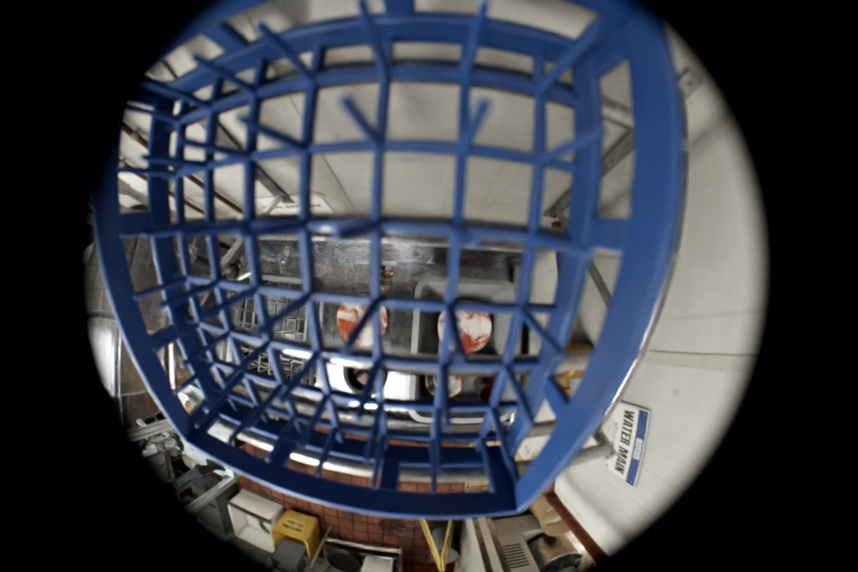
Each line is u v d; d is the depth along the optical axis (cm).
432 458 19.7
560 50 11.2
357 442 24.0
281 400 12.8
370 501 16.3
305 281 17.4
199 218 17.9
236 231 9.3
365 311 15.3
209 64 7.7
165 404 14.1
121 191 20.3
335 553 90.2
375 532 117.0
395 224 16.1
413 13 9.9
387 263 94.8
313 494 15.7
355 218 17.5
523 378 80.9
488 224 17.5
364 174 41.9
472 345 83.2
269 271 93.0
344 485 17.7
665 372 23.6
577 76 12.5
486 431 22.0
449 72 13.0
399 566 82.9
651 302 8.2
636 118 8.1
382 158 15.0
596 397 10.9
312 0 11.1
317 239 72.0
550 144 29.5
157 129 12.2
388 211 58.0
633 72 7.2
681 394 19.2
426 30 11.6
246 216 16.0
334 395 21.0
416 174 41.5
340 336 86.3
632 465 22.7
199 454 71.9
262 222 16.1
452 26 11.0
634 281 9.5
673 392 20.8
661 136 6.8
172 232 12.1
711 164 16.0
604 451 21.1
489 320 85.0
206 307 73.4
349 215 17.7
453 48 17.3
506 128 28.0
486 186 43.7
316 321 18.8
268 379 21.1
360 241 72.0
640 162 8.6
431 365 19.3
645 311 8.5
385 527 119.4
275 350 20.3
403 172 41.0
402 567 92.9
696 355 18.4
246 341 21.1
